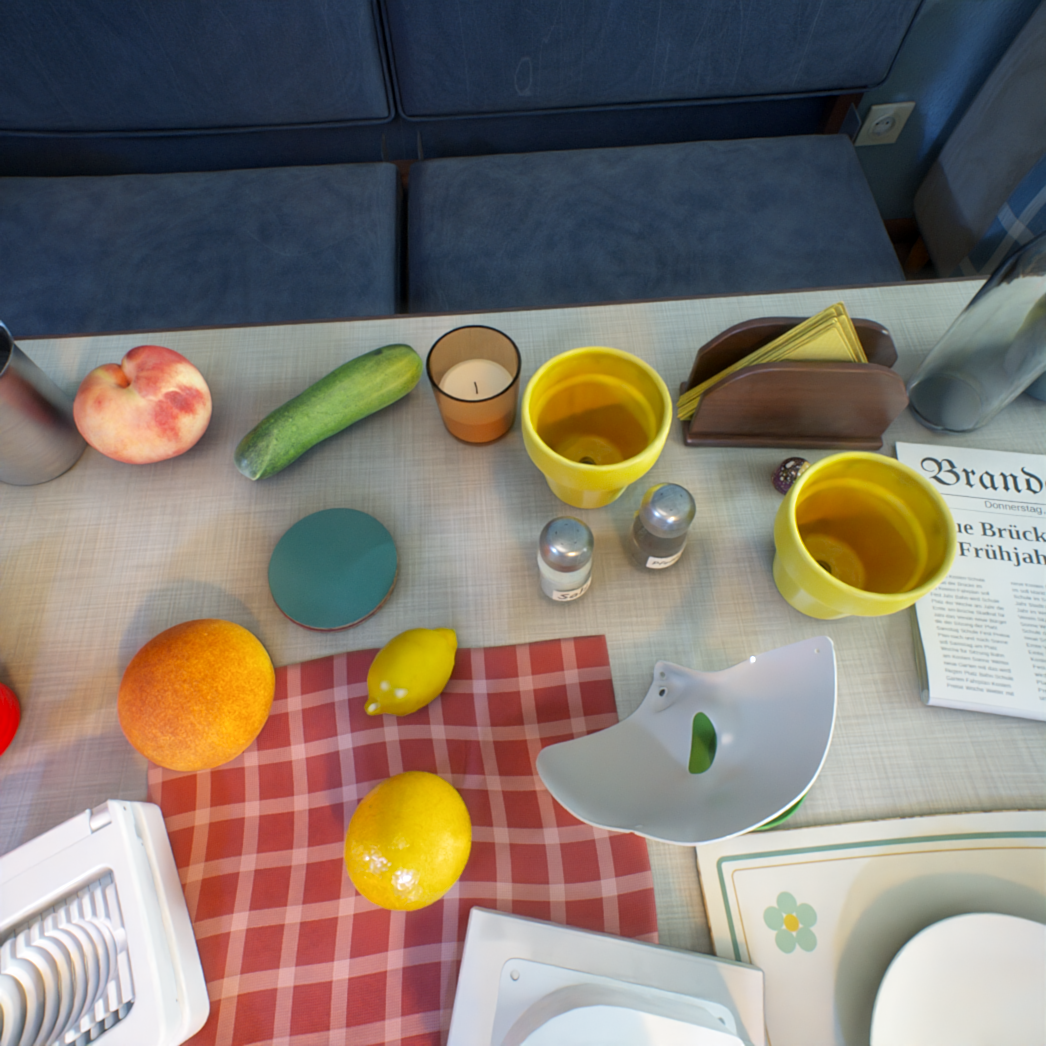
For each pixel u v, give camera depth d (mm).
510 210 1140
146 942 401
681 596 537
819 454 589
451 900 453
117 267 1105
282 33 1050
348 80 1114
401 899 401
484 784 482
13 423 531
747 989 415
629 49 1102
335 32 1055
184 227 1141
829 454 588
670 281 1078
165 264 1113
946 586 530
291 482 586
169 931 425
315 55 1079
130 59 1078
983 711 492
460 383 580
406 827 404
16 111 1142
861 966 432
